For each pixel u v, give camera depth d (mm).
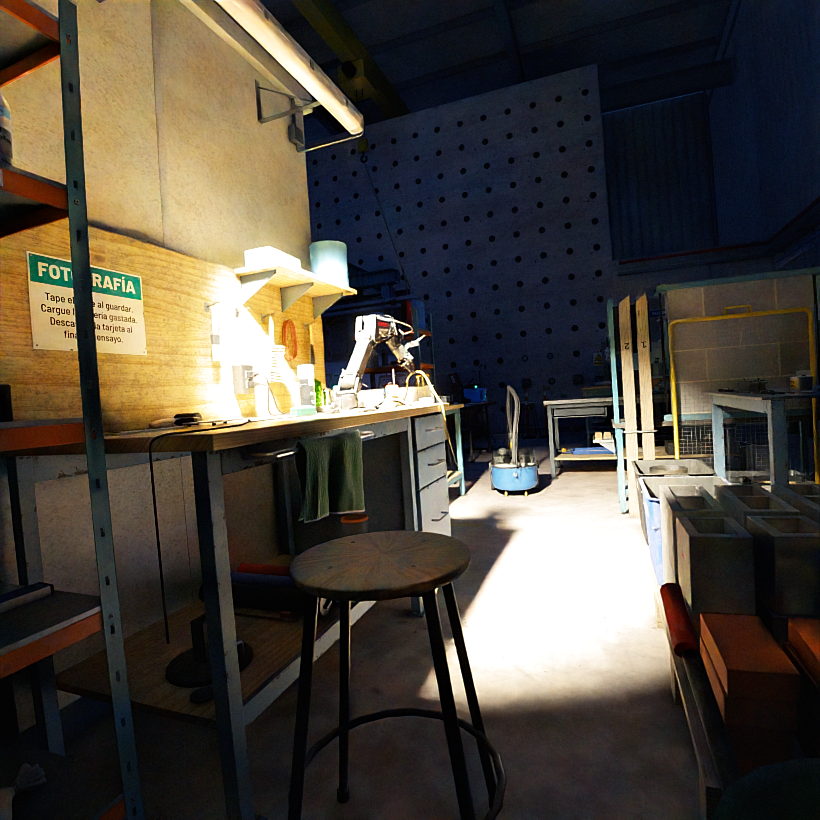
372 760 1206
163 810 1078
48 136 1374
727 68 9806
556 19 10174
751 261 8520
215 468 992
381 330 2183
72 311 1382
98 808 943
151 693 1169
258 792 1121
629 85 10465
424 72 11630
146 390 1606
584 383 9607
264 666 1269
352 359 1957
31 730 1241
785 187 7822
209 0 1962
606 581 2217
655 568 2182
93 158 1505
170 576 1700
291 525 2243
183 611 1653
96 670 1289
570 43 10842
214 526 980
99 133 1527
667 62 11460
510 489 4064
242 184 2174
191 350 1798
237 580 1743
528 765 1152
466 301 10345
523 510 3639
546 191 9673
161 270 1687
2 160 898
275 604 1566
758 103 8702
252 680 1205
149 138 1710
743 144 9687
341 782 1072
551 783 1091
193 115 1912
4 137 903
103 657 1359
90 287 988
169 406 1691
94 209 1503
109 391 1481
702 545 1178
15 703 1160
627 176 13280
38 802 961
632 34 10603
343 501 1283
